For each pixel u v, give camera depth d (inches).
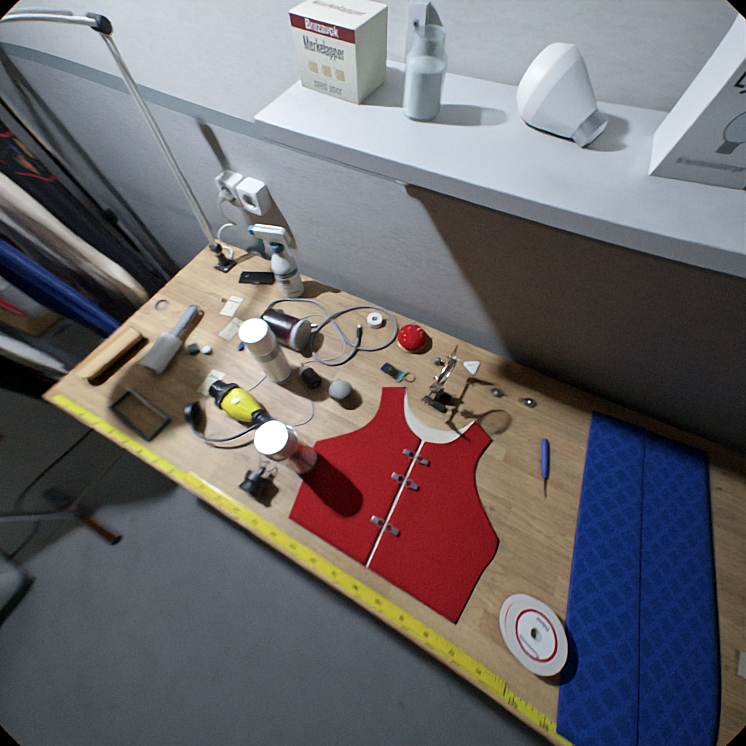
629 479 25.93
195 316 34.55
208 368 31.53
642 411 30.09
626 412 28.81
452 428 28.35
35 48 29.96
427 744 44.20
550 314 25.77
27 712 46.40
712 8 11.50
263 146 25.87
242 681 47.28
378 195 24.33
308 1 13.80
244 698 46.49
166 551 55.01
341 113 14.34
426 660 47.94
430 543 24.06
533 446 27.50
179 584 52.80
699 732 19.50
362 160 13.33
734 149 10.51
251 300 35.47
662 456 26.84
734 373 22.61
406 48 16.00
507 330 29.80
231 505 25.54
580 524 24.56
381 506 25.31
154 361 29.92
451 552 23.77
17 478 61.23
